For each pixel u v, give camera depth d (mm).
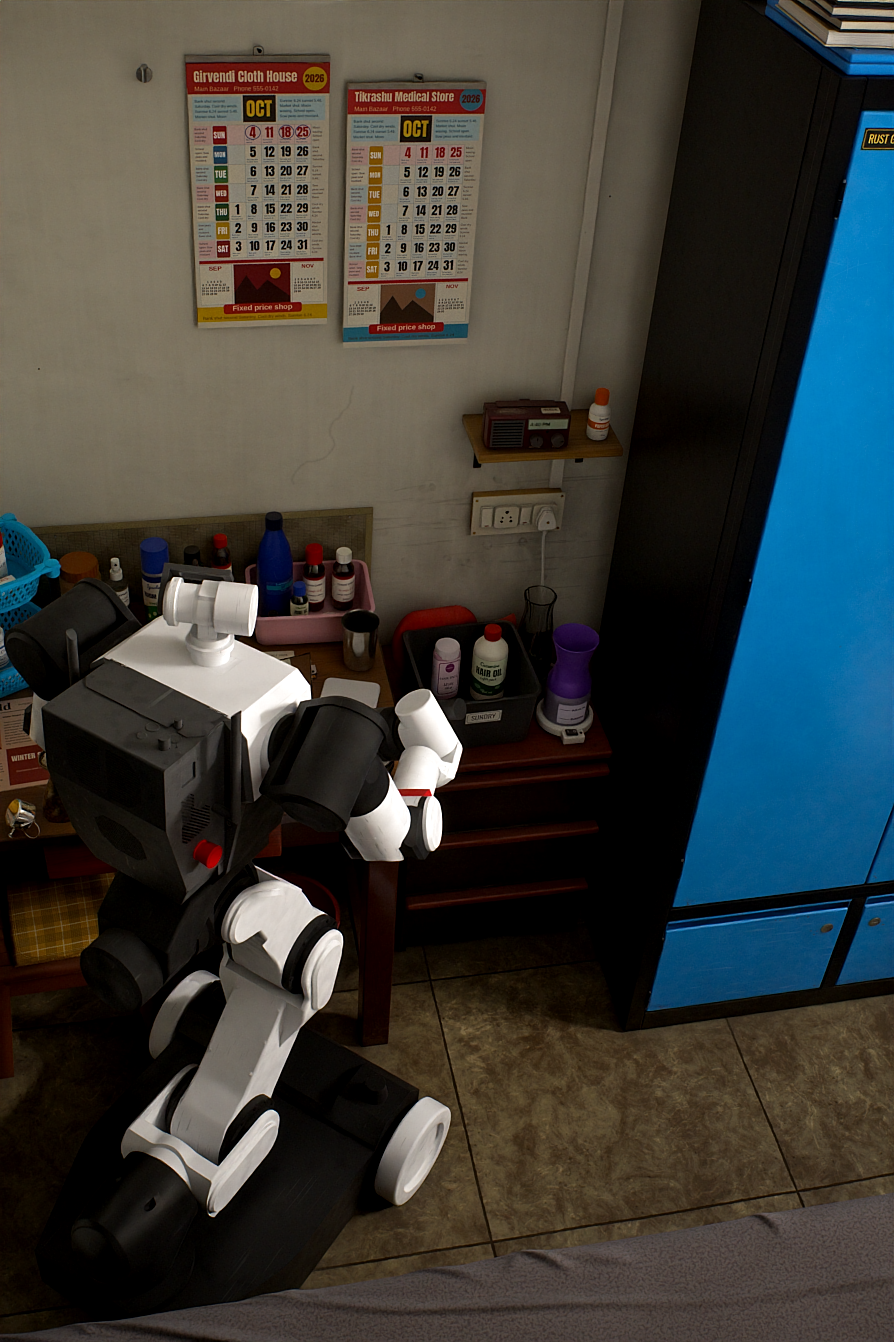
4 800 2408
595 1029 3019
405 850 1971
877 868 2830
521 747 2832
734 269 2145
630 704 2804
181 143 2319
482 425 2674
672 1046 2998
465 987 3082
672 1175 2763
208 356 2571
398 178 2409
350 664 2724
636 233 2587
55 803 2357
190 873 1845
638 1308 1843
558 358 2721
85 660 1903
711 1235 1938
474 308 2618
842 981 3062
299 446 2728
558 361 2725
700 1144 2820
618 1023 3035
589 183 2494
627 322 2701
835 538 2255
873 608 2370
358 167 2383
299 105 2307
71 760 1785
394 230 2468
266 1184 2510
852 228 1910
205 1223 2444
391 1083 2639
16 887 2815
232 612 1797
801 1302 1863
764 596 2303
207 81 2253
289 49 2259
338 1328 1799
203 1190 2335
